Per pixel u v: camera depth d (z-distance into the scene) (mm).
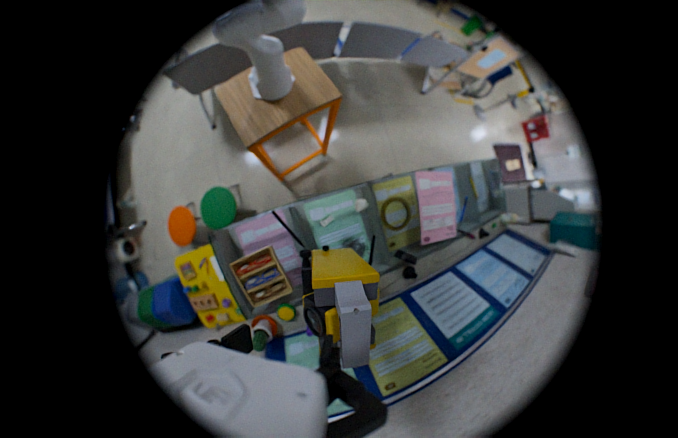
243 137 501
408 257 548
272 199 1266
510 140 2032
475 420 160
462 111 1676
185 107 908
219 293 774
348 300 229
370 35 647
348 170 1396
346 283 256
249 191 1210
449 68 1359
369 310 215
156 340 578
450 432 161
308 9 1016
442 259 680
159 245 987
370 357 419
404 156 1514
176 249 1053
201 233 1123
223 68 563
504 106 1977
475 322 420
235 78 446
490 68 903
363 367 394
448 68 1355
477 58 801
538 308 335
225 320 756
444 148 1630
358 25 544
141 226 896
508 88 2049
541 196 757
